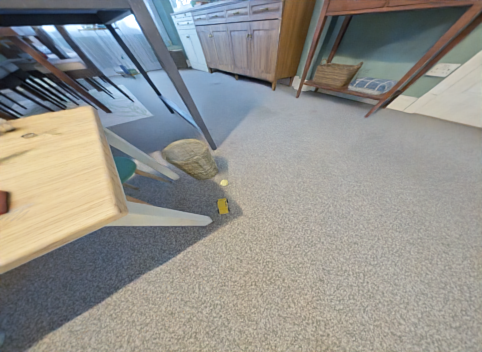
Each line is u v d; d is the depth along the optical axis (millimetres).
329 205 644
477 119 1027
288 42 1364
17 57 1543
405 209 618
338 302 419
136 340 381
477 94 957
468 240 524
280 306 418
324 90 1663
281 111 1368
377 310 405
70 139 253
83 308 429
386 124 1129
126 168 490
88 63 1250
